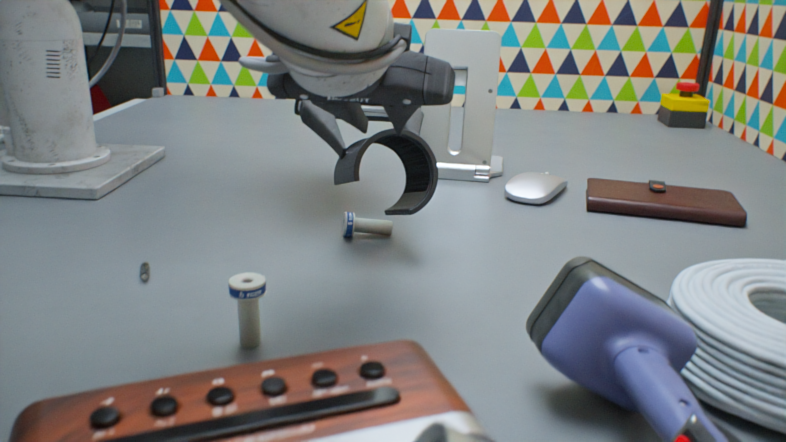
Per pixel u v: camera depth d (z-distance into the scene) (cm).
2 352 45.6
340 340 48.4
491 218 74.3
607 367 38.4
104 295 54.0
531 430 39.3
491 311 53.3
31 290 54.5
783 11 105.8
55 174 80.0
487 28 134.1
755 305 47.2
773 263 50.0
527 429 39.4
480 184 86.7
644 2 130.5
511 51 135.4
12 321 49.6
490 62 86.3
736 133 119.8
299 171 90.0
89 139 84.0
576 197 82.6
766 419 38.6
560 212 77.0
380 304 53.9
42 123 79.3
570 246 67.1
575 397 42.6
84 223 69.2
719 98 127.6
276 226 70.0
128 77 242.0
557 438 38.7
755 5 115.2
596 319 38.2
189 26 137.9
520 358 46.8
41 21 75.8
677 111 124.3
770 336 39.4
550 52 134.9
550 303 41.4
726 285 45.9
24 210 72.3
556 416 40.7
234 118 121.7
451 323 51.3
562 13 132.2
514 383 43.9
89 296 53.8
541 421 40.2
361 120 54.5
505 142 109.9
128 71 241.2
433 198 80.5
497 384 43.7
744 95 117.5
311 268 60.2
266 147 101.9
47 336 47.8
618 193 78.4
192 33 138.4
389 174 89.9
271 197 79.1
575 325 38.8
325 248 64.7
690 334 38.8
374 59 38.9
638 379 34.8
